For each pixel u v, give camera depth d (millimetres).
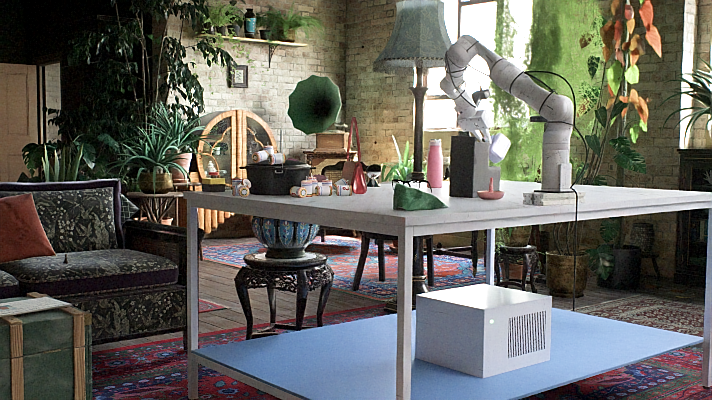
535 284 6183
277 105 9270
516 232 5638
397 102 9209
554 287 5702
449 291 3283
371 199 2959
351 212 2488
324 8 9614
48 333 2867
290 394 2795
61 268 3752
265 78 9138
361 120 9697
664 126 6529
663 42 6507
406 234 2327
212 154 8729
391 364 3134
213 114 8520
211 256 7442
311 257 4067
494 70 2894
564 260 5642
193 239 3294
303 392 2778
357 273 5828
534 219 2704
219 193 3201
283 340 3490
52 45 10763
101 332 3836
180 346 4234
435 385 2871
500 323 3005
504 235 5701
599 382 3669
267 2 9090
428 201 2518
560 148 2784
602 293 5864
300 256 4031
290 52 9340
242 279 3980
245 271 3991
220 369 3147
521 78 2842
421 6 4892
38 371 2853
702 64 6497
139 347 4206
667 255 6553
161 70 7955
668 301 5548
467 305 3008
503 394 2777
